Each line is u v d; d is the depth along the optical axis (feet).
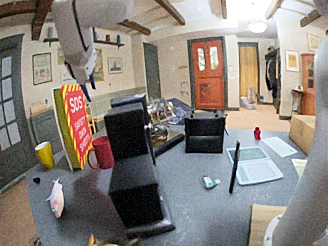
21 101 3.818
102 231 0.661
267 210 0.632
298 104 7.630
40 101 4.895
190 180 1.167
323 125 0.219
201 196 0.964
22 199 2.418
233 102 13.394
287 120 8.870
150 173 0.720
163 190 1.033
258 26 6.344
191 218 0.781
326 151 0.191
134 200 0.637
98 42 8.932
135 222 0.682
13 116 3.456
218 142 1.503
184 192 1.033
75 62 0.653
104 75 10.299
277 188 0.803
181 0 7.092
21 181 3.418
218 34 11.439
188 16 10.041
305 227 0.203
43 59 4.932
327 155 0.183
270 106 14.228
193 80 15.083
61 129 1.184
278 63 9.429
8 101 2.987
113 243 0.374
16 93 3.486
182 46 14.103
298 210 0.278
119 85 12.157
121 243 0.373
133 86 14.162
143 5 7.499
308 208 0.222
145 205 0.667
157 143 1.734
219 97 14.516
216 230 0.655
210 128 1.482
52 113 5.574
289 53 7.222
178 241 0.625
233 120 10.607
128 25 9.398
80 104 1.670
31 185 0.872
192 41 13.804
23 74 3.721
